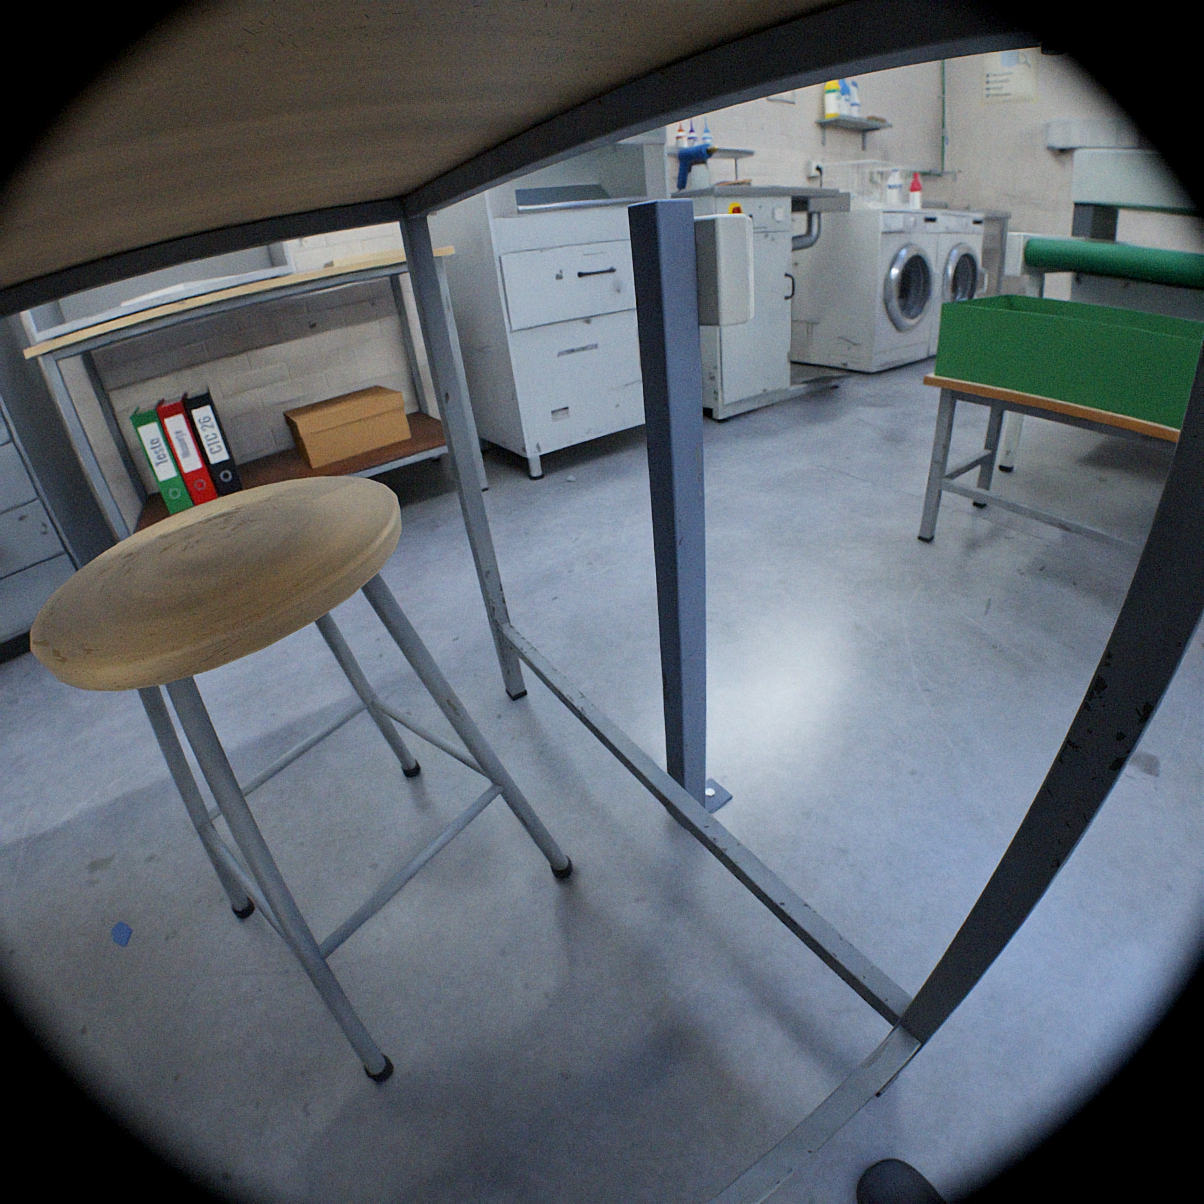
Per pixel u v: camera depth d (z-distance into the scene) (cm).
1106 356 88.8
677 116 30.1
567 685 84.7
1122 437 93.1
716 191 194.8
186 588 41.2
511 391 190.5
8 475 125.8
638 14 20.8
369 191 57.6
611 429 213.3
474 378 213.3
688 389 50.6
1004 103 310.8
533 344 183.8
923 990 37.6
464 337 207.1
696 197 203.0
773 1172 33.7
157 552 48.5
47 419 151.5
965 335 110.9
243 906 73.2
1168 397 82.0
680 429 51.9
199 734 40.3
